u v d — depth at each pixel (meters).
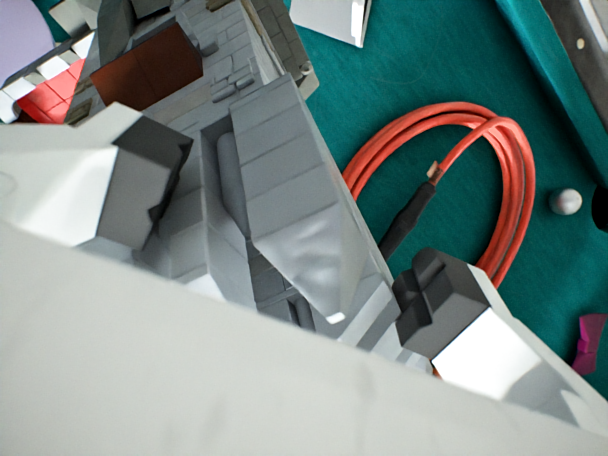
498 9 0.540
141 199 0.062
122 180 0.060
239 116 0.084
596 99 0.577
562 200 0.592
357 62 0.477
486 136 0.545
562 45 0.540
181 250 0.068
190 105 0.114
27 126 0.050
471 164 0.560
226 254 0.072
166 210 0.083
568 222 0.648
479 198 0.574
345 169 0.480
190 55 0.120
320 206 0.060
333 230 0.059
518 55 0.565
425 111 0.487
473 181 0.565
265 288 0.156
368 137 0.496
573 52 0.548
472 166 0.561
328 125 0.474
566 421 0.057
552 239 0.640
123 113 0.066
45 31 0.316
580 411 0.058
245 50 0.119
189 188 0.077
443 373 0.081
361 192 0.502
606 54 1.552
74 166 0.052
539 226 0.625
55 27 0.364
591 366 0.691
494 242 0.567
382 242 0.481
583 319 0.659
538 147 0.602
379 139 0.470
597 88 0.574
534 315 0.649
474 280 0.082
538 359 0.067
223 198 0.079
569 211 0.595
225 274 0.068
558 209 0.600
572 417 0.057
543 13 0.519
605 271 0.700
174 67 0.121
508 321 0.073
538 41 0.523
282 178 0.067
